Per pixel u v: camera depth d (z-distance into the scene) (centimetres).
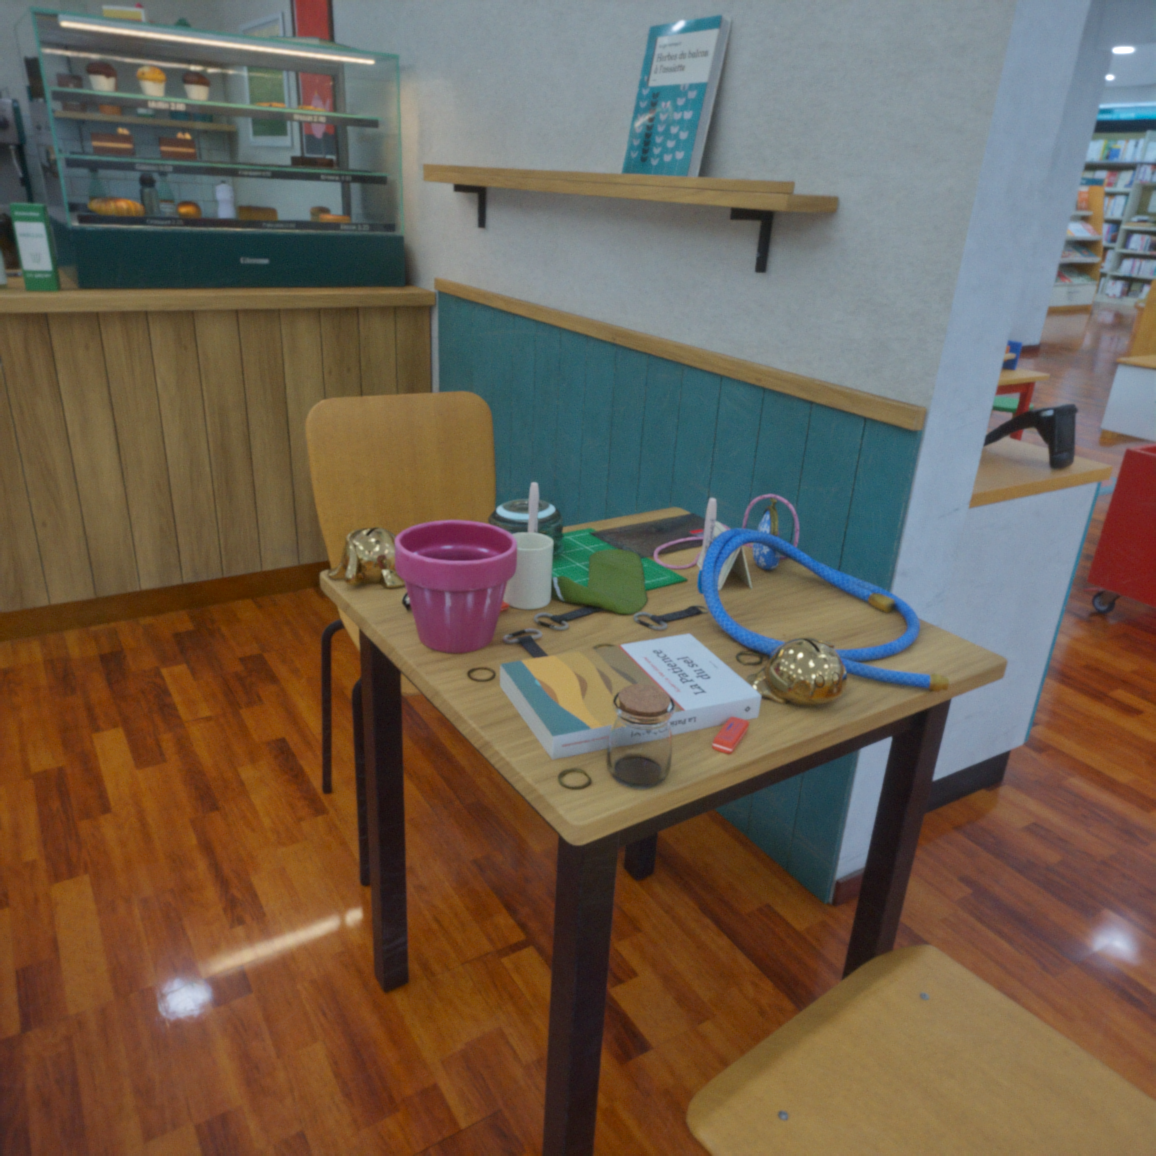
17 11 395.8
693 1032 152.8
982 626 192.7
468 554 116.5
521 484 257.0
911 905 182.4
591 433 222.4
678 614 123.1
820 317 158.2
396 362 290.5
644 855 182.3
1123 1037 157.0
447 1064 145.2
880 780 174.7
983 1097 93.4
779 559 143.8
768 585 134.3
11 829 190.4
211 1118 135.7
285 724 229.7
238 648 264.1
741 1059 98.9
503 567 106.7
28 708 231.2
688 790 89.5
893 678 107.9
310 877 181.2
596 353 214.7
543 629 117.7
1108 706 258.3
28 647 259.1
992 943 174.5
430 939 168.2
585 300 217.1
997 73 125.7
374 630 116.1
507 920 173.2
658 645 109.1
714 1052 149.5
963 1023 101.4
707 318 182.3
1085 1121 91.7
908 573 155.5
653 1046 150.0
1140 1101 94.1
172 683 245.1
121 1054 144.6
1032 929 178.4
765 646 112.9
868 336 150.4
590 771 90.1
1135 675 276.0
